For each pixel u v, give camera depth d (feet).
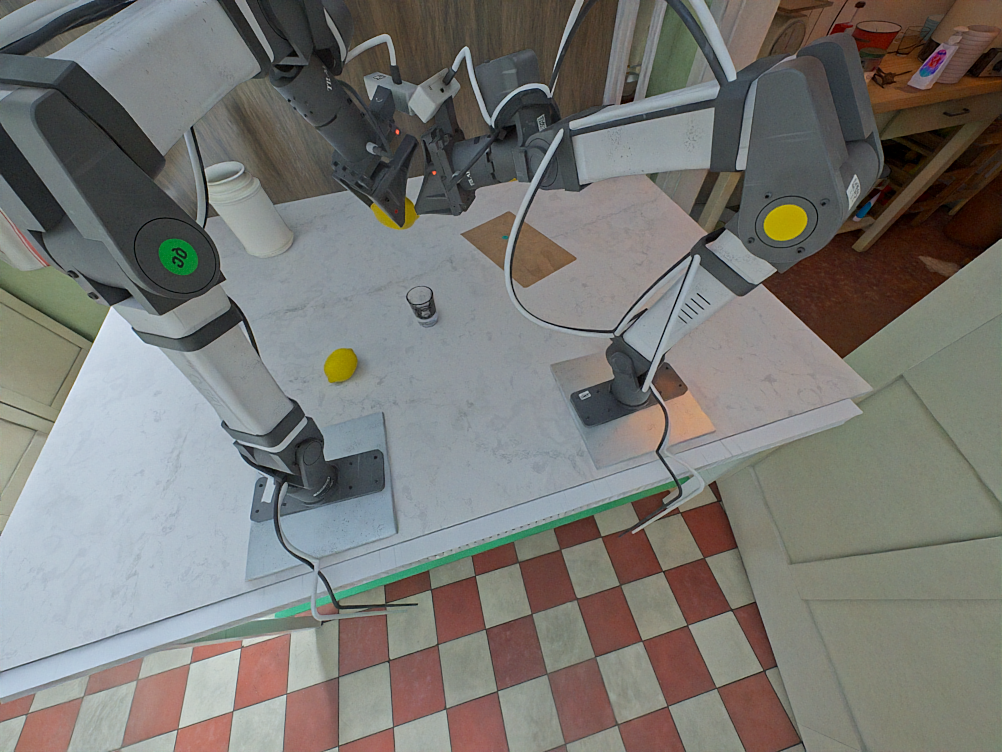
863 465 2.662
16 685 1.410
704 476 3.466
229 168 2.571
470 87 3.053
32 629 1.506
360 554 1.608
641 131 0.980
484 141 1.402
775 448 3.517
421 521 1.676
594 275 2.581
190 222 0.846
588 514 3.776
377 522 1.647
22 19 0.686
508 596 4.036
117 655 1.449
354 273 2.727
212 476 1.854
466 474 1.793
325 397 2.097
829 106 0.702
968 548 2.013
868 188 0.826
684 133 0.908
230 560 1.621
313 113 1.253
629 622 3.846
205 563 1.619
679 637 3.753
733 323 2.262
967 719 2.072
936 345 2.141
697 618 3.837
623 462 1.788
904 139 6.220
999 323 1.859
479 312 2.428
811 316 6.136
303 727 3.502
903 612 2.407
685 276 1.095
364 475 1.744
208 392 1.106
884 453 2.506
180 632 1.483
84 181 0.661
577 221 2.966
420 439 1.914
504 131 1.313
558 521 3.751
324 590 1.543
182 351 0.958
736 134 0.795
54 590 1.587
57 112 0.614
